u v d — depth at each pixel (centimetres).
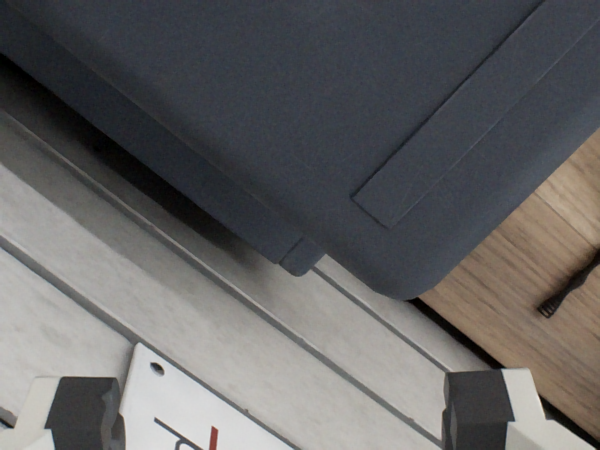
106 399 17.1
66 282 47.0
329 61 35.8
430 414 65.2
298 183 37.9
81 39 35.7
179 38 35.5
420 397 66.0
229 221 56.8
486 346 77.2
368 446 56.3
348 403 58.3
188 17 35.1
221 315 55.2
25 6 35.2
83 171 55.6
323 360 60.8
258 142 37.2
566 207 72.0
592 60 35.8
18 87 57.0
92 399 16.9
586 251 73.6
